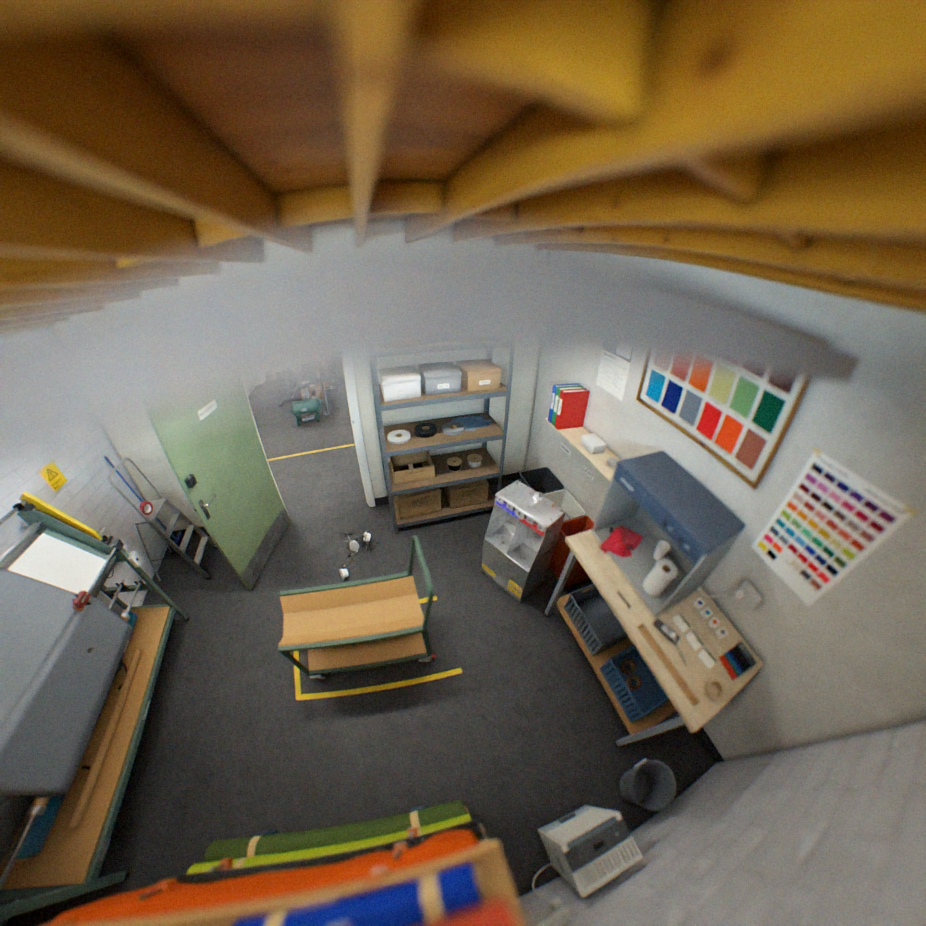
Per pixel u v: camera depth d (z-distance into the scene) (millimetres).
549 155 407
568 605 2147
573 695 1729
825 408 721
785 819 461
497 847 436
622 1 135
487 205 726
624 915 453
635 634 1257
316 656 1776
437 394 2399
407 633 1604
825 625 724
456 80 314
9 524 873
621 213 663
